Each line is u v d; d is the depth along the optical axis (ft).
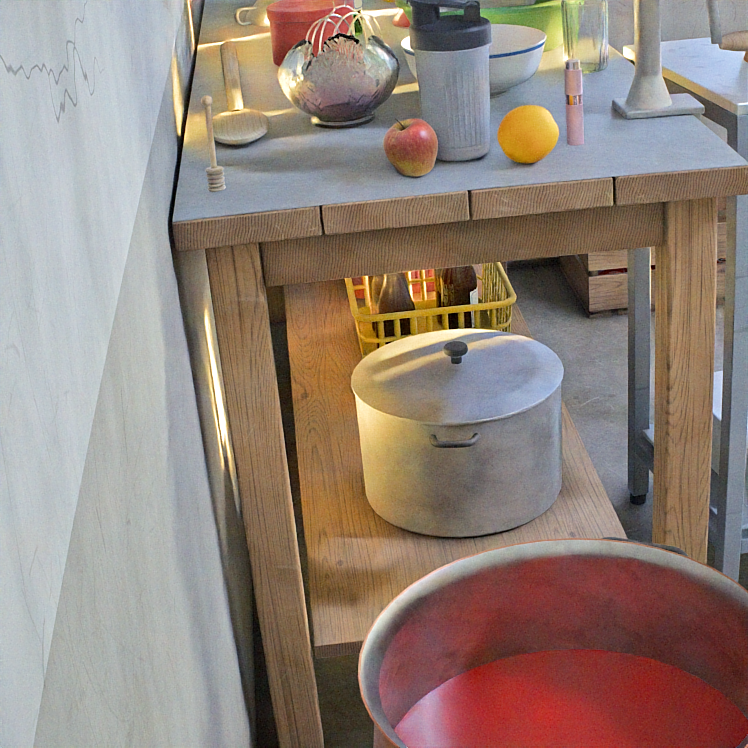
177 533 4.024
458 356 6.477
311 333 8.688
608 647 4.513
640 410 7.510
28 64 2.378
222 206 4.887
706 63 6.277
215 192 5.042
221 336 5.099
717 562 6.684
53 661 2.049
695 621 4.243
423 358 6.635
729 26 10.467
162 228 4.613
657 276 5.324
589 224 5.094
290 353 8.442
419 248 5.074
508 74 5.772
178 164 5.578
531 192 4.863
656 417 5.598
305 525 6.640
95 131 3.183
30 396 2.126
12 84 2.216
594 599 4.425
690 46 6.614
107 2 3.641
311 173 5.155
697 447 5.502
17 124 2.232
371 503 6.702
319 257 5.053
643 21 5.404
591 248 5.137
